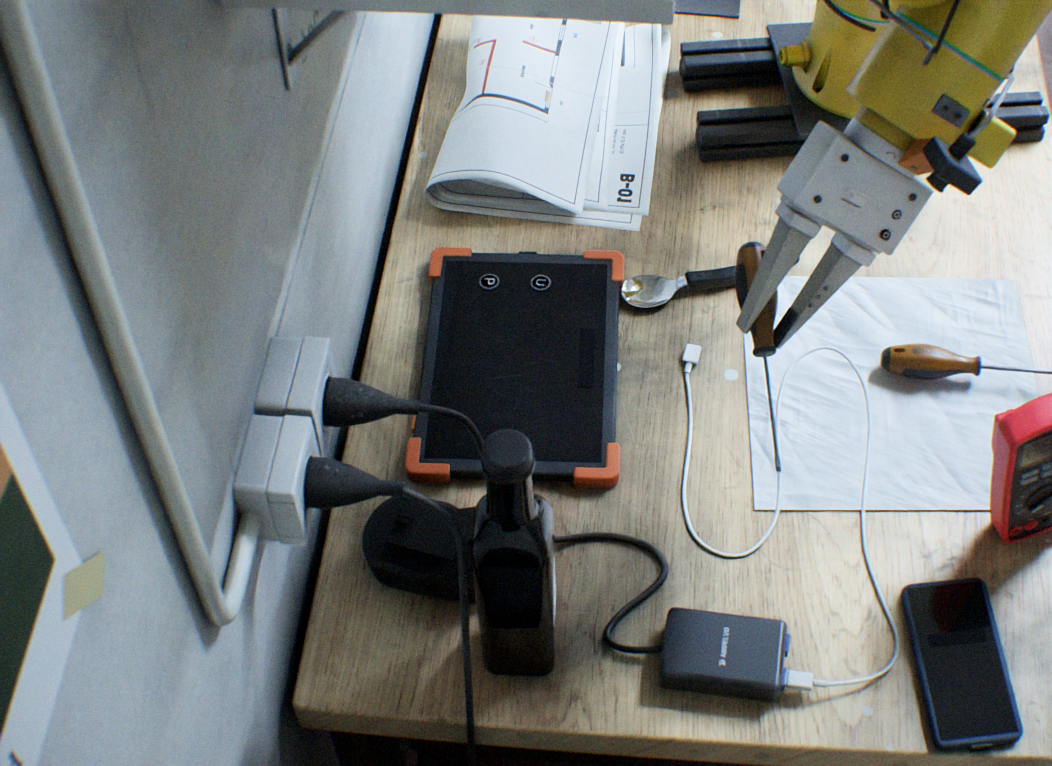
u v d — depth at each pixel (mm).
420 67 1800
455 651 1322
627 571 1369
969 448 1442
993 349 1515
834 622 1333
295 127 1236
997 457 1285
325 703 1292
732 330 1537
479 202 1648
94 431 835
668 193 1654
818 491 1415
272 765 1287
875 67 1172
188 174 970
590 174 1656
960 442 1446
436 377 1485
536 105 1655
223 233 1058
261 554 1218
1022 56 1792
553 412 1458
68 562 802
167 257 942
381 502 1417
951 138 1170
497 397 1470
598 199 1645
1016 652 1310
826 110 1665
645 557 1377
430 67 1786
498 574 1179
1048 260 1590
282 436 1148
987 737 1249
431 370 1491
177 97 936
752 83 1751
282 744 1320
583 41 1707
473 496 1420
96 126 805
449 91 1759
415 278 1584
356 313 1534
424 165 1685
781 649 1288
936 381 1491
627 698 1292
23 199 718
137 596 921
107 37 809
